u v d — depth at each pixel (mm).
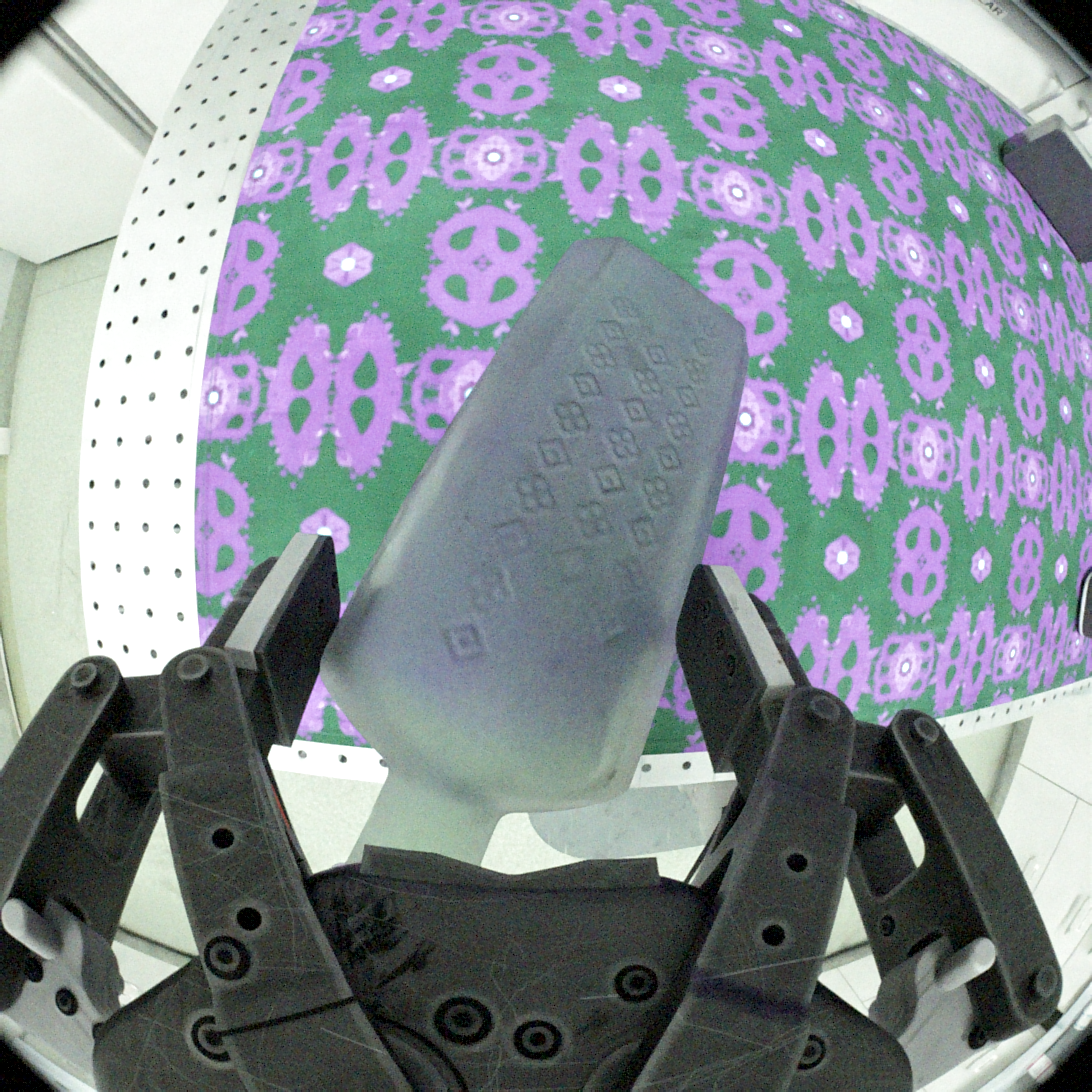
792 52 250
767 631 87
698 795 560
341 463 264
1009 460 301
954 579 305
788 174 264
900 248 276
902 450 290
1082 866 706
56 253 760
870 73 256
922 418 290
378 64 232
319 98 232
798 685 82
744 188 263
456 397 265
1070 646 334
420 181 248
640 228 262
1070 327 298
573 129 251
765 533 287
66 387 872
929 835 52
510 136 249
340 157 241
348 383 259
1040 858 893
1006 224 281
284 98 229
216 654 66
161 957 1006
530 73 243
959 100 263
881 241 274
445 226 253
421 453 267
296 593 83
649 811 775
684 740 297
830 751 63
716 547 286
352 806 1043
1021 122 270
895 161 267
